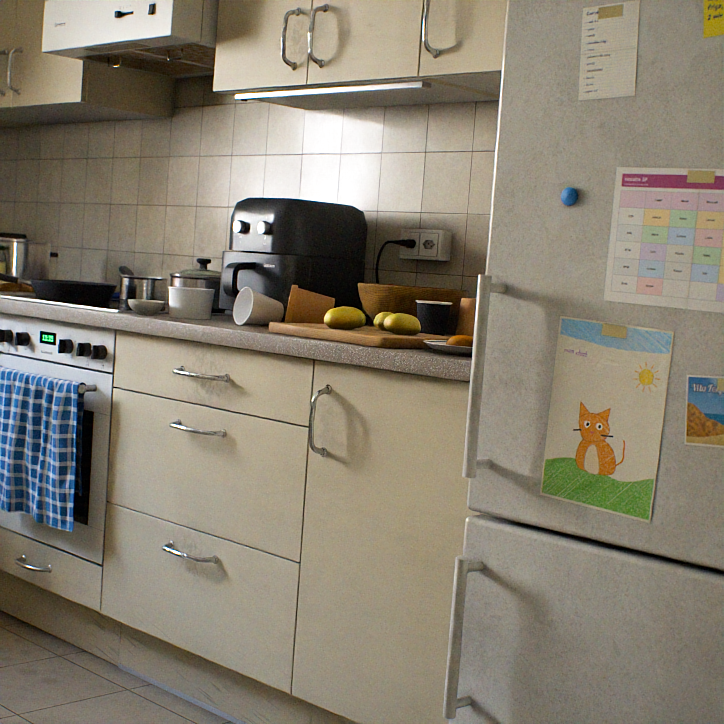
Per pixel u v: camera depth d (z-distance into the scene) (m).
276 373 2.613
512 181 2.082
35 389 3.147
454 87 2.780
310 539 2.544
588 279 1.978
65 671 3.071
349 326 2.552
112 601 3.035
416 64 2.668
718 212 1.818
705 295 1.834
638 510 1.915
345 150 3.284
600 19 1.957
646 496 1.905
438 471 2.304
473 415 2.068
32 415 3.154
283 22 2.898
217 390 2.749
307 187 3.386
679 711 1.867
